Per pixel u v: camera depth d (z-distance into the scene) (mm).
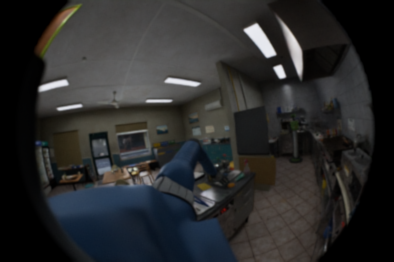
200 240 121
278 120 3992
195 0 733
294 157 2788
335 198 448
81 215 54
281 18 589
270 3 562
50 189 1211
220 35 1594
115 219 72
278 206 1329
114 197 105
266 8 693
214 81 3901
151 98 4539
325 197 656
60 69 863
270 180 1821
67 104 2220
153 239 60
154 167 5026
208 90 4840
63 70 957
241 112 2380
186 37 1593
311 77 1285
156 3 745
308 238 362
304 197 1155
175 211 176
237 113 2459
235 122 2501
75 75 1361
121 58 1675
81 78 1588
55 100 1551
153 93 4082
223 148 4176
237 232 1115
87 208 67
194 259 78
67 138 2784
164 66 2459
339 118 942
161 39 1523
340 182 280
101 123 4028
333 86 946
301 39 539
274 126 4162
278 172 2554
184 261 56
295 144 2762
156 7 816
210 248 101
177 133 6556
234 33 1397
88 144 3521
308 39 469
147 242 58
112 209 81
